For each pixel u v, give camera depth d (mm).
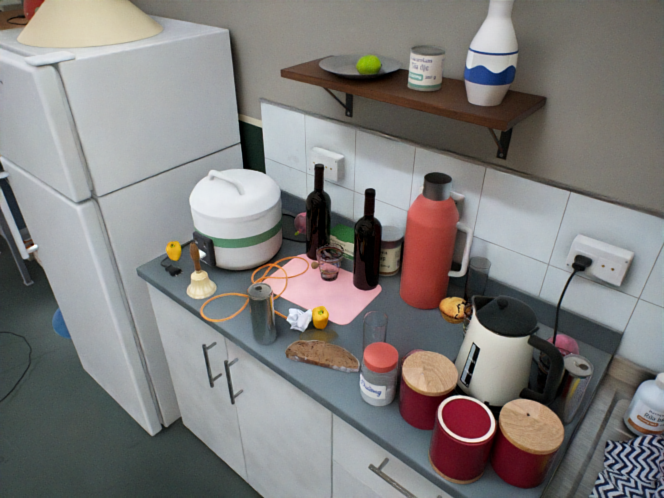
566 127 1051
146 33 1435
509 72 957
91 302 1686
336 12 1305
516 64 969
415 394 970
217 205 1353
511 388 1010
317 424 1207
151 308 1705
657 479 985
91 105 1298
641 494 970
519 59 1055
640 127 962
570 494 971
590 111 1008
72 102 1259
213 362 1470
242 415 1500
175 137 1530
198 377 1607
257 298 1137
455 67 1155
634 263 1074
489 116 951
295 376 1143
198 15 1668
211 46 1510
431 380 974
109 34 1363
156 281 1443
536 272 1240
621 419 1120
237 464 1724
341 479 1249
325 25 1345
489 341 972
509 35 930
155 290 1527
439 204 1182
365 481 1171
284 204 1777
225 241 1393
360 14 1260
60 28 1341
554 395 969
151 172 1510
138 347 1740
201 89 1539
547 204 1145
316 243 1480
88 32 1345
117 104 1351
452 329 1269
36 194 1567
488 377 1005
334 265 1391
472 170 1235
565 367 956
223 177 1395
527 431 877
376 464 1104
